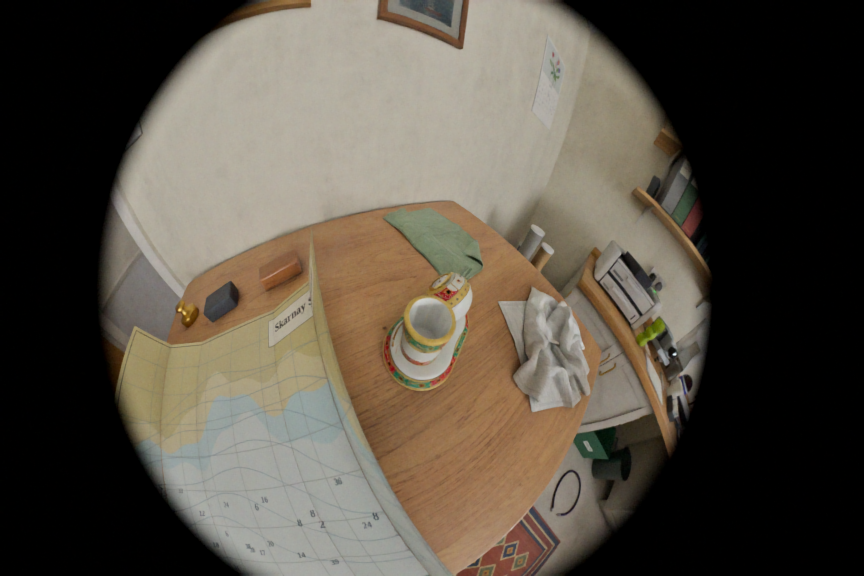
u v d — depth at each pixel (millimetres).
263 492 69
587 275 487
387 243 363
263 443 109
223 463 67
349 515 75
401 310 256
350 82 202
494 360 212
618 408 261
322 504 81
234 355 166
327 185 365
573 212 744
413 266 322
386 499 61
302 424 132
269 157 235
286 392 154
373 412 163
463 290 187
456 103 320
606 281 413
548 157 648
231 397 128
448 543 61
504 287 309
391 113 297
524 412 161
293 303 222
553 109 376
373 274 300
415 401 176
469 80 265
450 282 192
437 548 57
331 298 258
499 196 723
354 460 107
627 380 248
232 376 147
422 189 516
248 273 275
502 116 386
